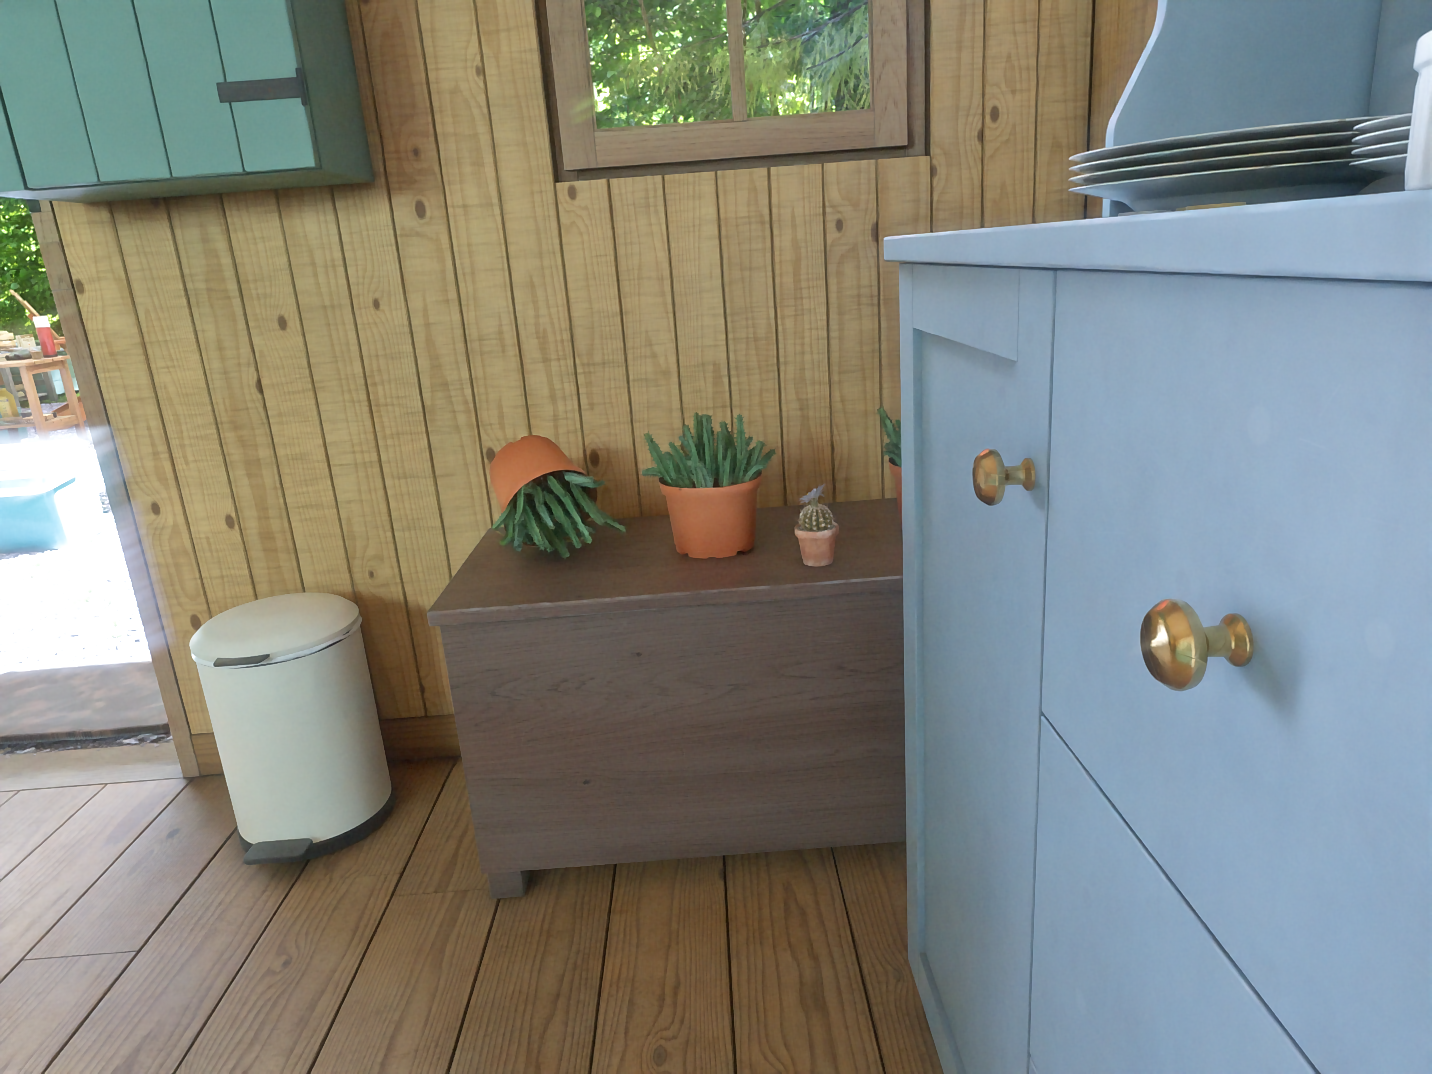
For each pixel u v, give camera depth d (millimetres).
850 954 1216
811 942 1242
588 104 1458
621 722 1285
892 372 1592
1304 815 317
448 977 1227
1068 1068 572
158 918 1385
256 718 1423
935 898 961
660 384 1588
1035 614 570
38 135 1232
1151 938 443
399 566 1673
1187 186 646
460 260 1521
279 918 1366
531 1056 1095
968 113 1477
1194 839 394
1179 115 827
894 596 1242
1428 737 258
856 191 1506
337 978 1240
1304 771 315
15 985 1271
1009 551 637
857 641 1260
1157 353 394
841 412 1610
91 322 1533
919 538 896
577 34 1429
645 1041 1105
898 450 1378
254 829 1492
